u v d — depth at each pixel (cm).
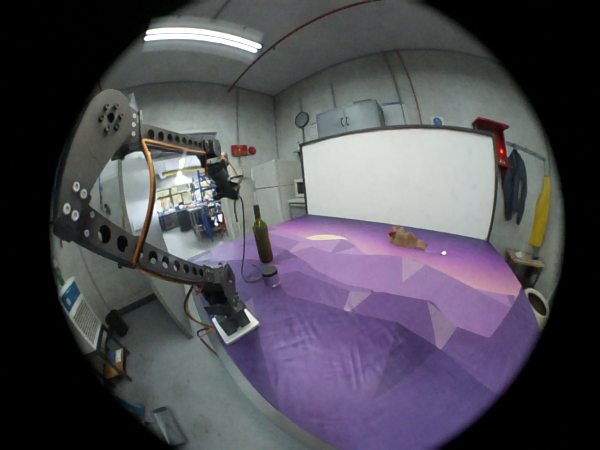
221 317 28.9
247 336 31.4
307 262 68.9
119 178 33.3
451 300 29.5
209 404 28.7
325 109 165.3
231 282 33.1
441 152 64.9
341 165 123.4
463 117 61.2
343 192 131.4
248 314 37.8
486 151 37.1
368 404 11.9
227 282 31.3
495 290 20.4
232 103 155.9
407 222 100.5
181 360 53.6
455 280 36.6
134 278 88.7
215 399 34.2
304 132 201.2
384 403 11.0
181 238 367.1
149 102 57.5
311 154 140.1
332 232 104.6
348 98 139.1
